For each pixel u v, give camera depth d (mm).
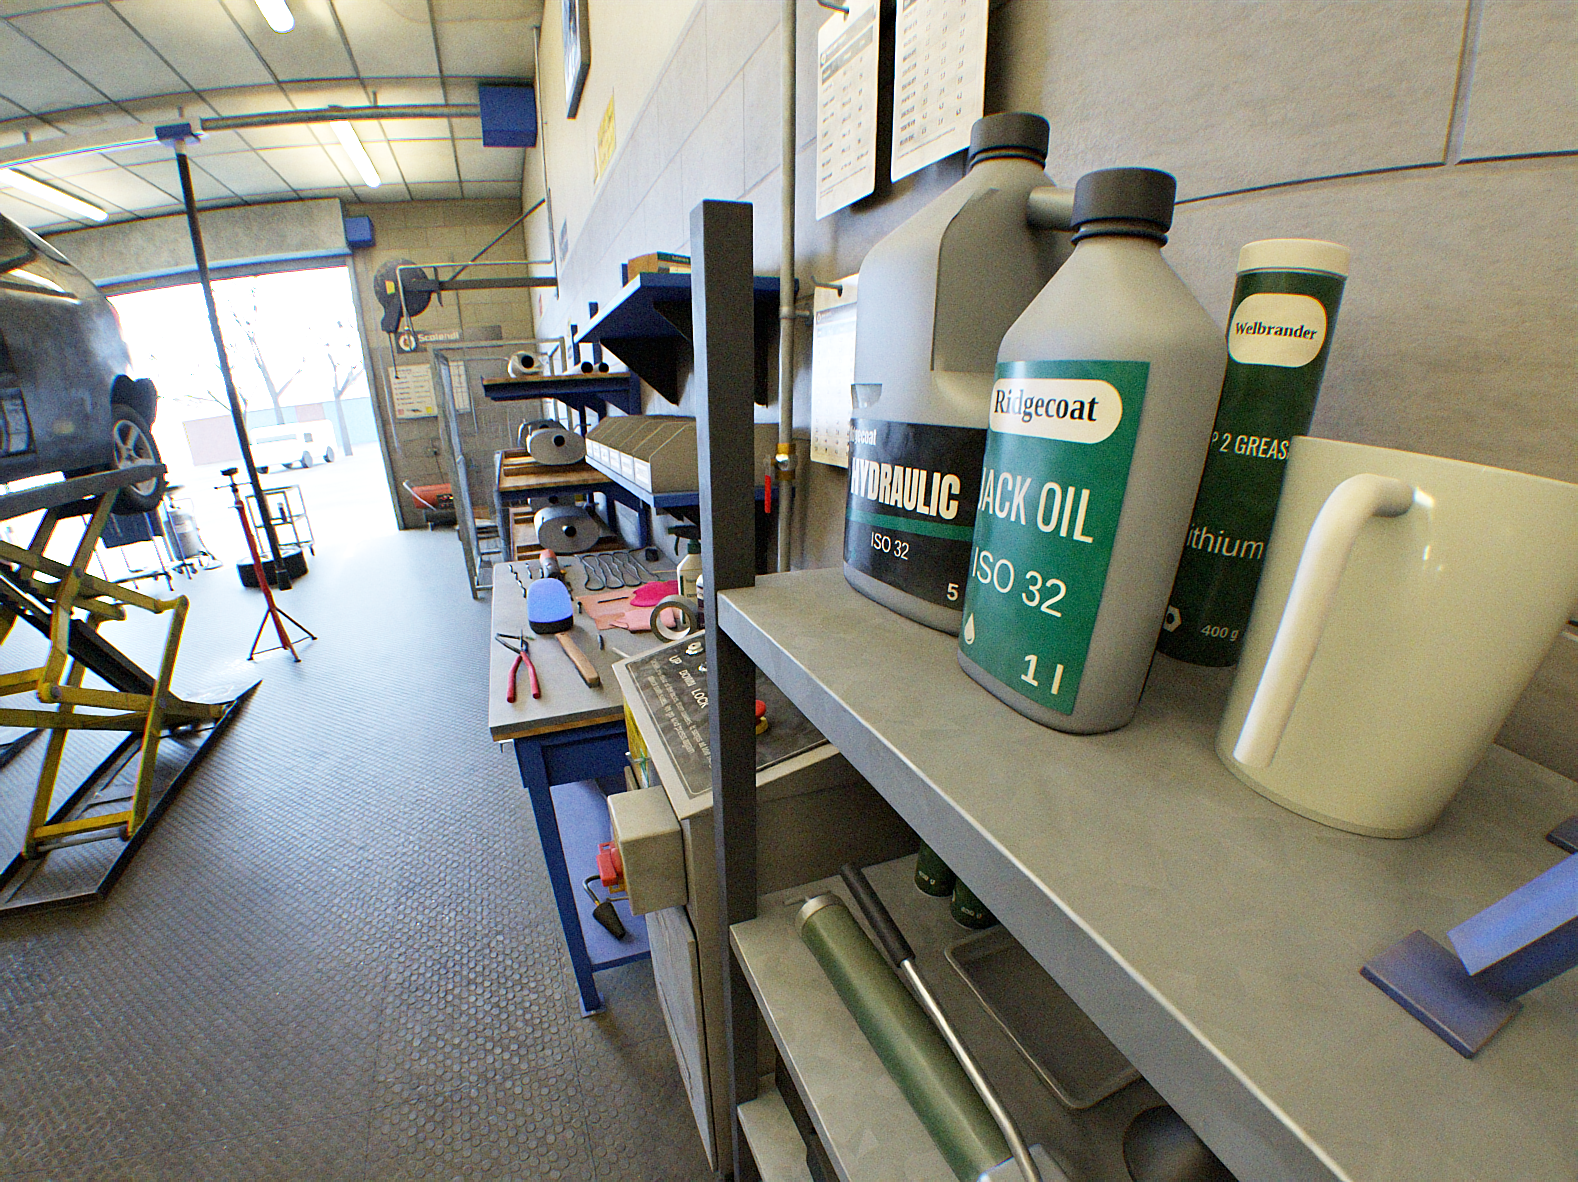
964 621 336
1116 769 257
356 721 3020
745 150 989
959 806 236
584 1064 1441
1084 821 226
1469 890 180
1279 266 247
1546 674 247
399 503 7643
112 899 1857
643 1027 1536
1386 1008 144
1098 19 371
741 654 522
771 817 730
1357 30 235
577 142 2529
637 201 1726
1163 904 186
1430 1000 140
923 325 337
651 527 2349
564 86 2423
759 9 822
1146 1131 440
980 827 225
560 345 4177
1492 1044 129
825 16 678
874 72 590
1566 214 188
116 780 2532
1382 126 245
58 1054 1327
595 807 2073
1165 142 364
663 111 1350
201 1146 1181
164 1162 1135
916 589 403
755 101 912
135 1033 1417
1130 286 204
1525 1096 115
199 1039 1425
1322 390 325
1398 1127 116
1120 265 208
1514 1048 127
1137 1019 164
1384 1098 122
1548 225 197
